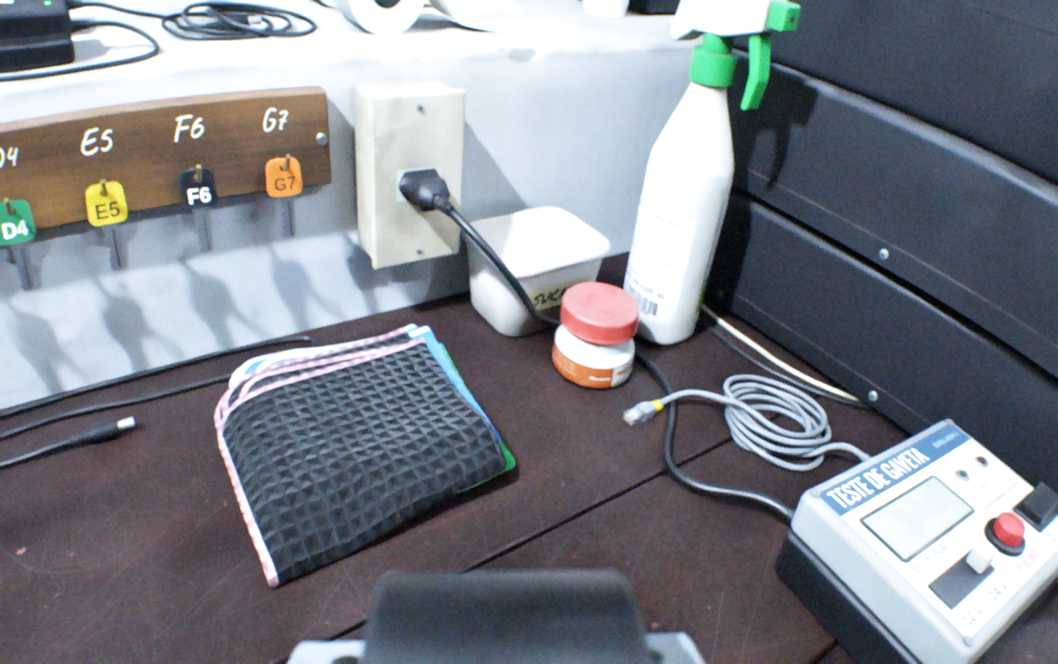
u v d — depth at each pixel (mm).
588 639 91
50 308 431
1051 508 362
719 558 406
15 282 410
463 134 508
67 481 390
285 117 454
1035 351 410
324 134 474
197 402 460
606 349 508
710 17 480
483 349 548
